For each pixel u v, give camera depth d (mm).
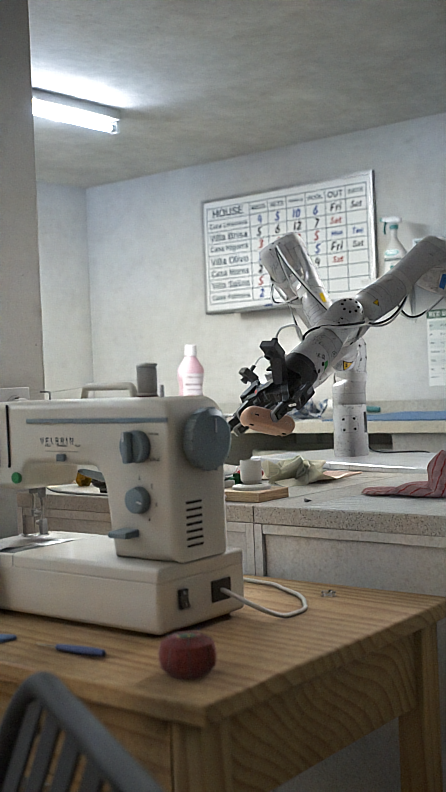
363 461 2610
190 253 4742
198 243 4709
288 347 4417
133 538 1290
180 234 4775
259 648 1176
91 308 5161
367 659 1277
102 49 3017
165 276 4843
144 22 2805
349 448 2771
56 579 1334
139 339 4963
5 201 2140
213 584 1296
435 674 1390
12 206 2155
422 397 4026
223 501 1322
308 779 1654
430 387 4003
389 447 3989
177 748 1027
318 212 4279
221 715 999
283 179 4401
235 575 1337
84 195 5148
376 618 1297
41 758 846
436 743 1388
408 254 2197
